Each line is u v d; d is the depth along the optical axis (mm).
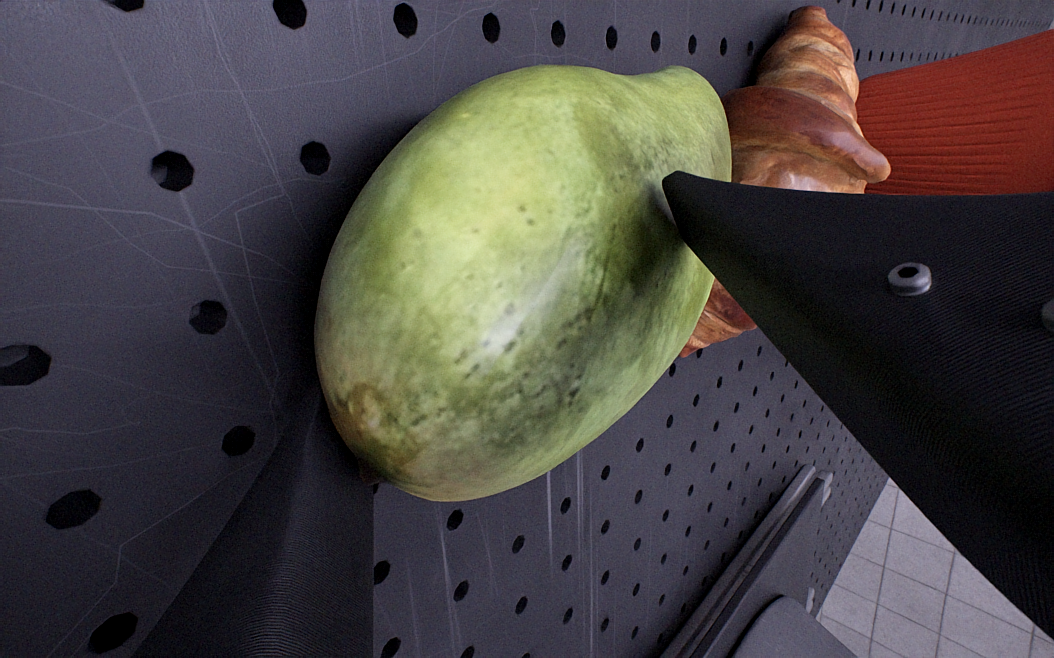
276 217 111
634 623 277
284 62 106
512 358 83
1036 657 1795
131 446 101
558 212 88
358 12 115
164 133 95
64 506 104
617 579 254
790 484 438
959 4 488
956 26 504
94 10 87
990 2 562
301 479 89
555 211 88
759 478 381
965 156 290
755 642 313
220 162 102
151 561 107
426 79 129
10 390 88
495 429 85
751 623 332
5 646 96
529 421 87
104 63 88
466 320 82
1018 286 53
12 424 89
